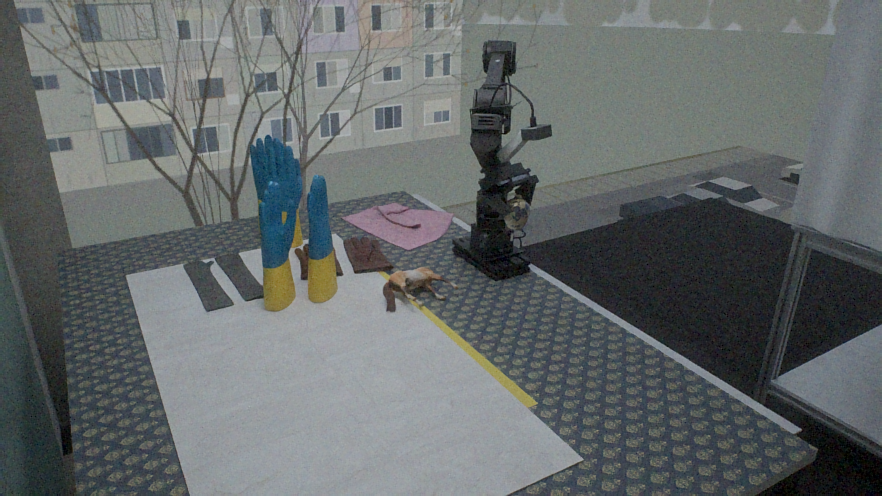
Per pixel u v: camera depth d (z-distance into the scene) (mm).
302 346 1454
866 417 2182
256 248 1956
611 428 1212
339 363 1394
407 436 1181
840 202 2001
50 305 2300
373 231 2082
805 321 3258
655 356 1436
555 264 3851
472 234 1856
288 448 1149
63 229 2237
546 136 1197
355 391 1303
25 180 2125
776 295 3513
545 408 1264
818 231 2103
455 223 2159
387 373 1361
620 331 1533
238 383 1324
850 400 2267
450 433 1190
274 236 1539
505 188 1276
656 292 3533
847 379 2382
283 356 1416
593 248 4073
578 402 1283
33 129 2088
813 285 3627
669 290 3556
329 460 1122
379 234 2059
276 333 1504
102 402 1269
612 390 1320
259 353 1426
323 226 1605
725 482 1087
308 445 1156
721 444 1174
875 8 1814
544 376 1363
